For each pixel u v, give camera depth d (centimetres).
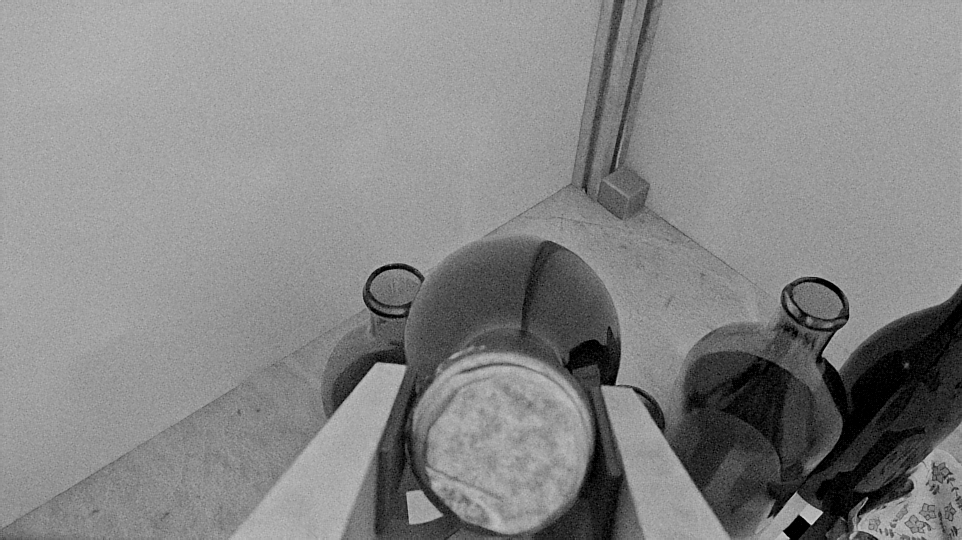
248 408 66.1
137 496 60.5
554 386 12.5
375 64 55.3
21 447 54.7
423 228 72.1
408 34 55.7
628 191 80.8
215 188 52.3
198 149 49.3
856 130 60.4
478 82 64.4
